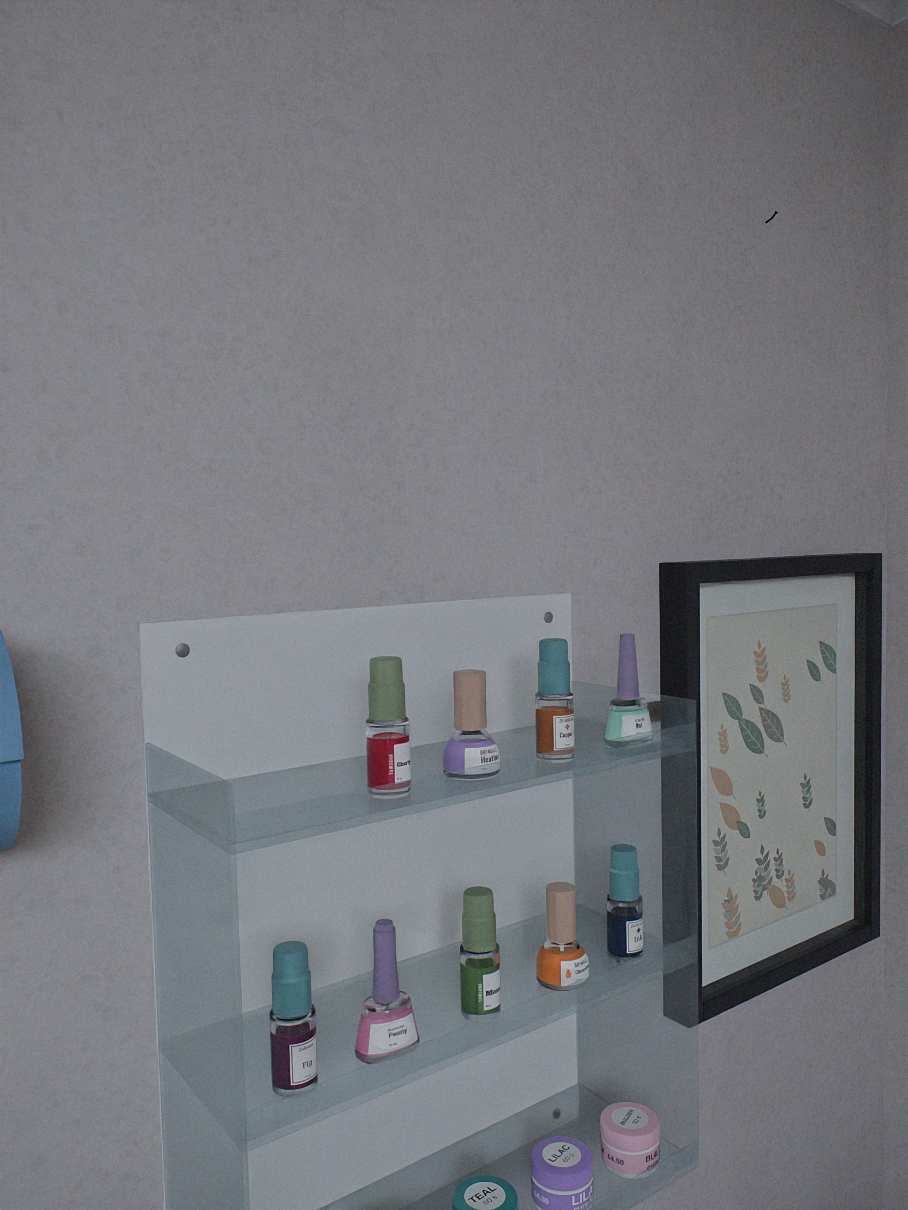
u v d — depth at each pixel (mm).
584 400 757
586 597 767
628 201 778
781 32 887
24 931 525
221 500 582
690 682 800
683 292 821
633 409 790
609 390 773
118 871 554
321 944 631
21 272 511
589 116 749
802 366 925
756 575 847
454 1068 700
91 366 534
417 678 668
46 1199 537
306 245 610
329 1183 641
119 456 545
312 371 615
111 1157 558
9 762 404
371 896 652
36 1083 532
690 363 830
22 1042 526
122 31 538
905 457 1004
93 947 547
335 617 628
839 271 956
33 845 526
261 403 595
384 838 657
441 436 677
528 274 719
